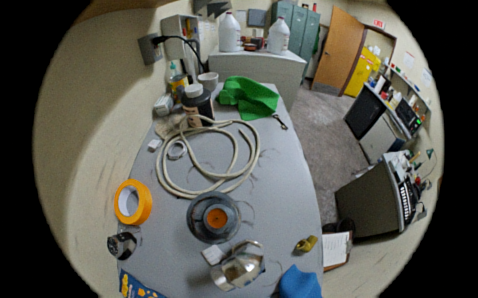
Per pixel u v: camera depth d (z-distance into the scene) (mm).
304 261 157
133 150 294
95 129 150
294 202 241
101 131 170
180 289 113
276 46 653
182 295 102
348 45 1276
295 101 2058
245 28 1855
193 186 263
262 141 343
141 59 262
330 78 2046
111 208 173
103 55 114
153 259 148
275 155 315
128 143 271
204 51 966
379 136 1008
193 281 132
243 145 334
